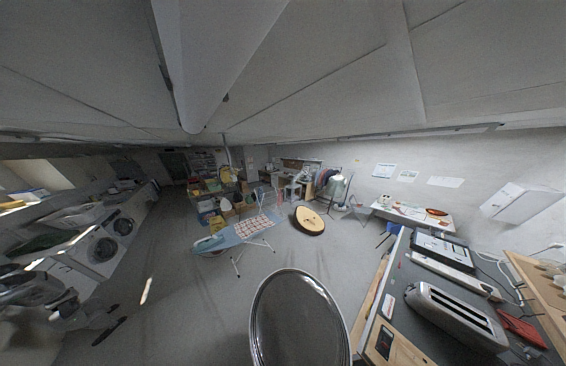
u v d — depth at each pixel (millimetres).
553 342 550
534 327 606
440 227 1532
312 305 707
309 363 517
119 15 138
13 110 431
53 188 1690
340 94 357
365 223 2331
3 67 214
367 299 1130
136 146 2771
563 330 440
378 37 173
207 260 1721
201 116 328
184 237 2187
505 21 154
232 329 1055
